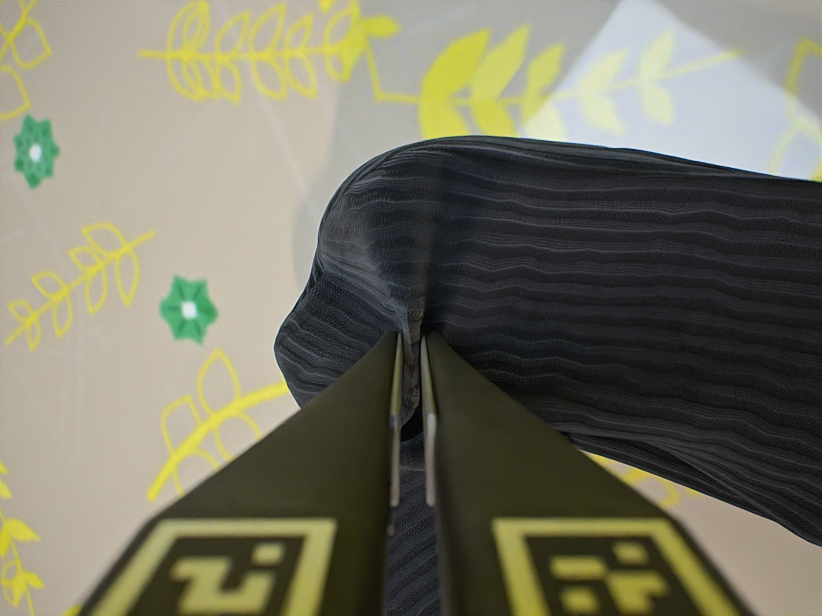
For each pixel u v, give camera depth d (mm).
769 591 160
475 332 150
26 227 246
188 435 226
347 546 53
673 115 157
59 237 240
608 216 135
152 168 220
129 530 242
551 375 140
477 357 148
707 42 153
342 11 188
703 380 136
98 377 240
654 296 140
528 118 170
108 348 237
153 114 218
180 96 213
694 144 156
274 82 199
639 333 140
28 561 265
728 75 152
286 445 73
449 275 146
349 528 56
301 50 194
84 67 227
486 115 175
